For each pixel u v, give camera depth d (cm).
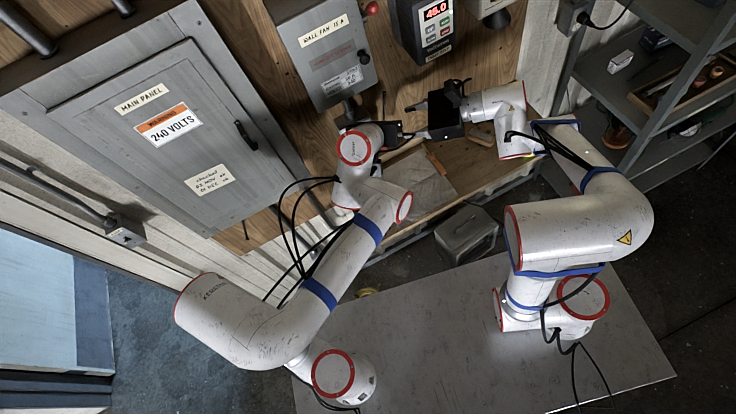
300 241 171.6
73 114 70.8
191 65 73.0
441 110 104.6
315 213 151.9
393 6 90.1
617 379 104.9
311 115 110.7
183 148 87.1
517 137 96.9
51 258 221.1
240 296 71.2
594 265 118.5
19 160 87.8
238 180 102.9
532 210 65.2
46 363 189.1
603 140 168.1
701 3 105.7
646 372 104.2
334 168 134.7
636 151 138.7
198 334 69.8
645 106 133.1
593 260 64.2
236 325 66.7
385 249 218.7
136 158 83.8
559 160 87.4
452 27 89.2
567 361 109.1
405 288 127.6
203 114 82.5
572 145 84.9
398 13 89.2
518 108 97.0
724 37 100.1
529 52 137.5
